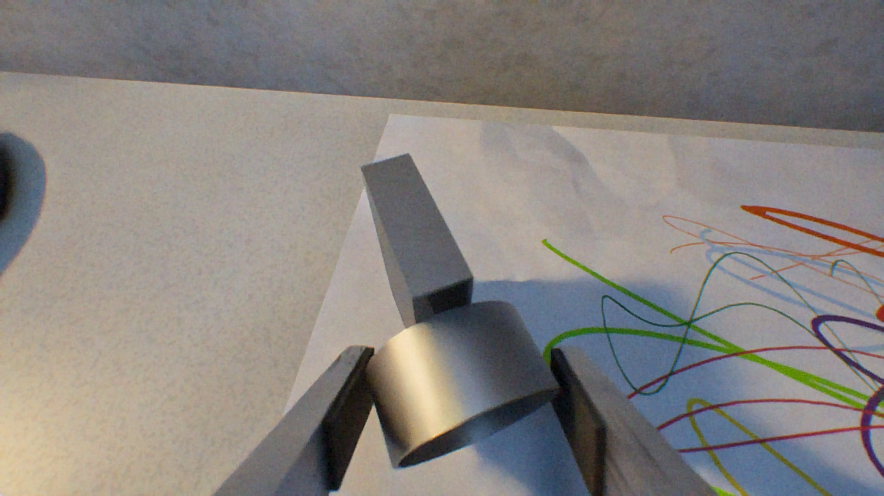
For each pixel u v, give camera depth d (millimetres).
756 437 106
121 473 106
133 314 134
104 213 161
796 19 165
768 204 155
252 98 207
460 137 183
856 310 127
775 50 176
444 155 176
